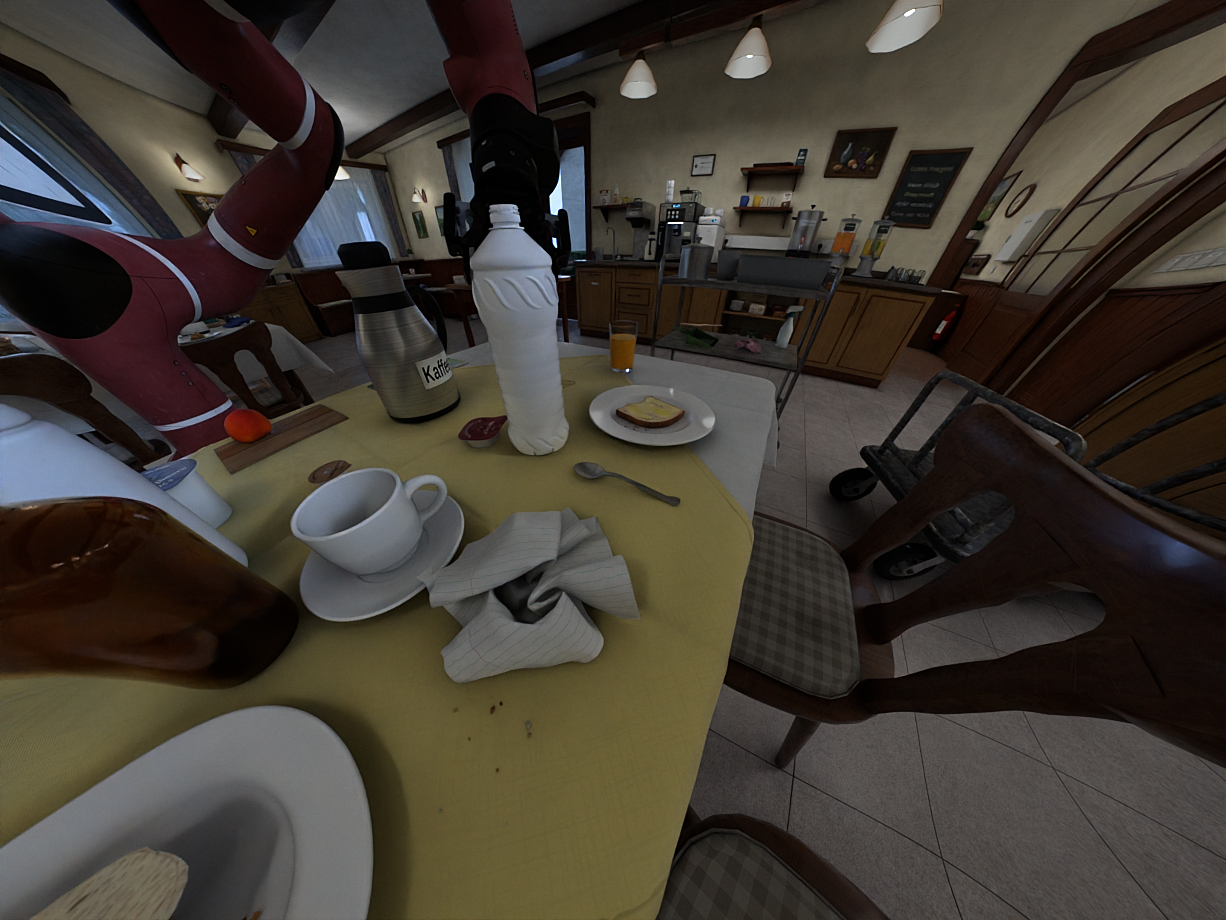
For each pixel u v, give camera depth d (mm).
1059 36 1426
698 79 2185
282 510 285
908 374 2888
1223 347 970
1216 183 1471
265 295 3394
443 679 172
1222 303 1360
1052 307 2097
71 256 309
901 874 463
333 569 218
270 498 299
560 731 153
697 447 384
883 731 650
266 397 1206
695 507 295
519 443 349
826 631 437
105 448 866
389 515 192
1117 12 1367
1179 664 167
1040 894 450
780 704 383
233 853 102
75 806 107
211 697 150
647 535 267
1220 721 146
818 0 1275
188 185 2736
